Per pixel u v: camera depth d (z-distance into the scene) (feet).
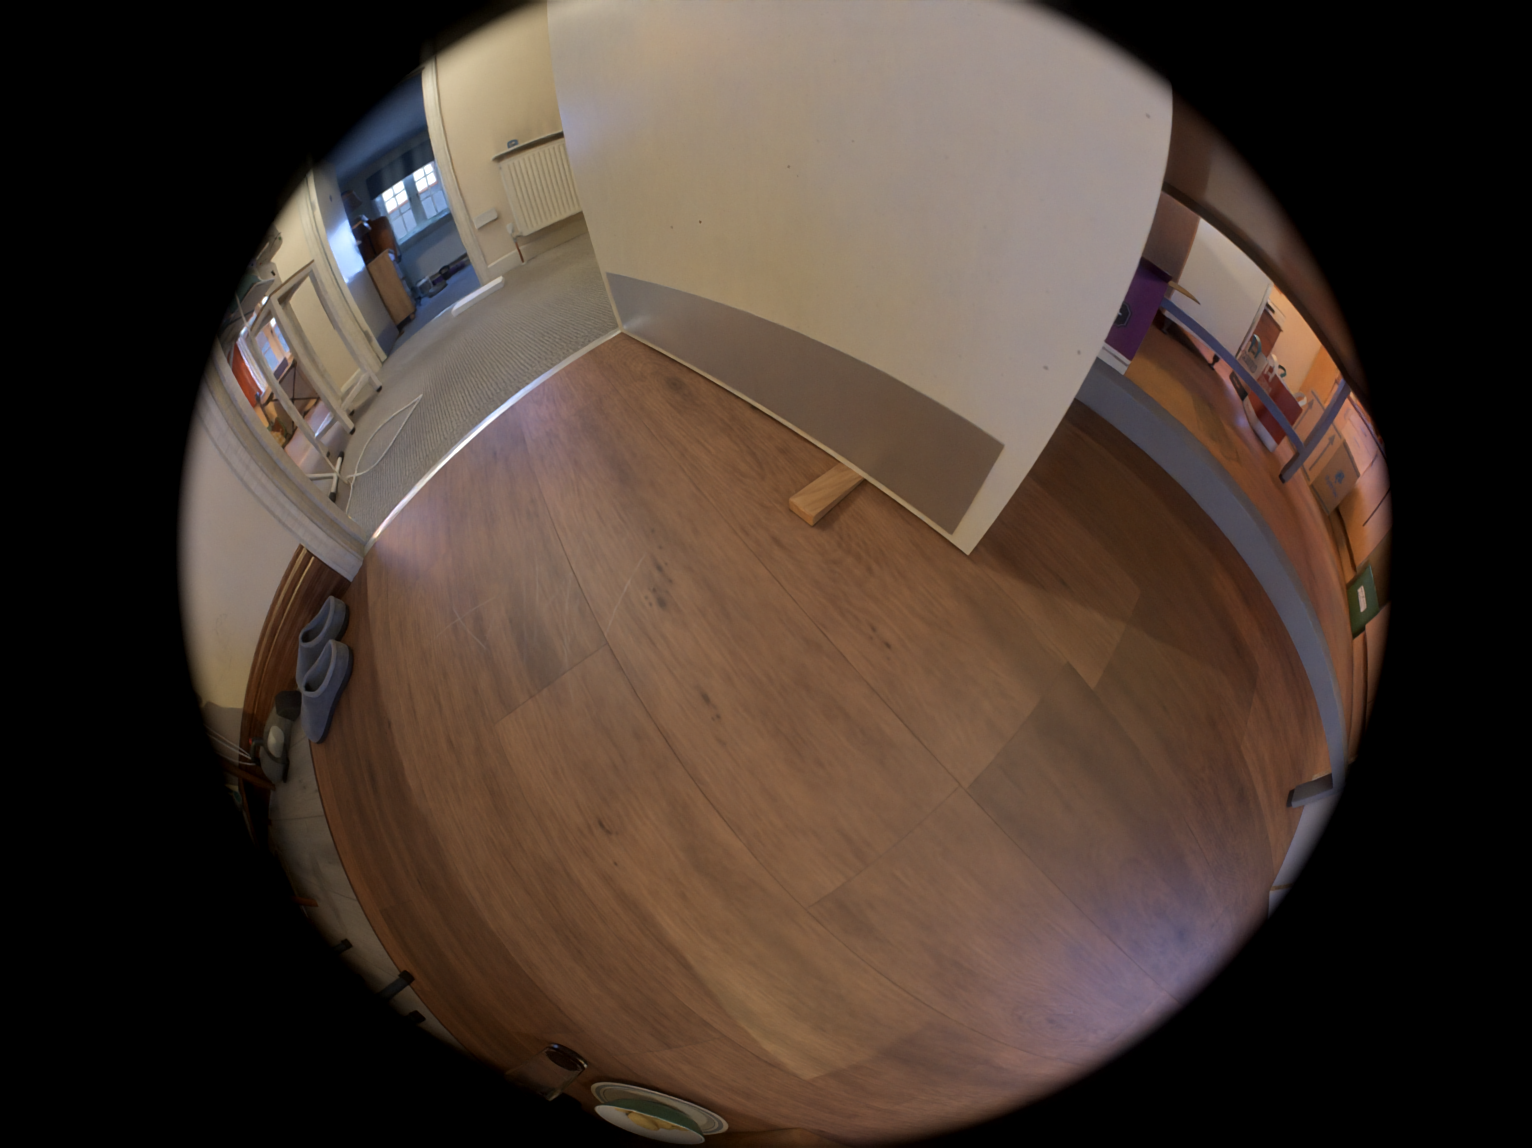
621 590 1.358
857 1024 0.505
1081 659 1.137
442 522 1.587
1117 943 0.436
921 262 0.710
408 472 1.865
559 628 1.284
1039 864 0.780
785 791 1.009
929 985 0.581
